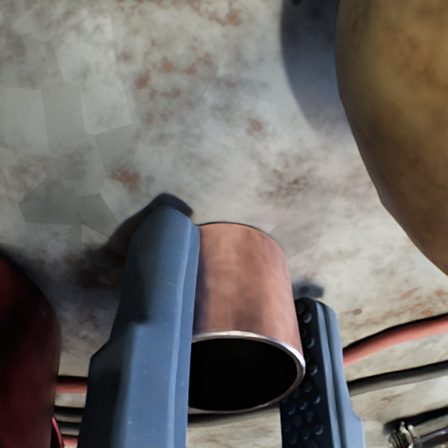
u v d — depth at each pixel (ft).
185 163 0.333
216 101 0.299
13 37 0.223
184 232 0.323
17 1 0.205
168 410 0.235
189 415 0.644
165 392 0.240
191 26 0.253
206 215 0.375
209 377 0.414
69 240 0.367
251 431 0.714
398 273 0.469
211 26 0.256
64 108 0.275
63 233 0.359
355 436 0.360
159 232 0.309
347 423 0.359
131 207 0.354
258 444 0.762
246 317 0.321
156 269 0.290
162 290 0.281
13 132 0.277
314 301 0.429
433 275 0.481
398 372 0.626
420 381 0.626
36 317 0.370
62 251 0.374
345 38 0.169
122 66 0.263
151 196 0.350
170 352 0.257
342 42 0.173
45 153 0.298
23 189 0.316
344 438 0.348
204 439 0.718
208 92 0.292
